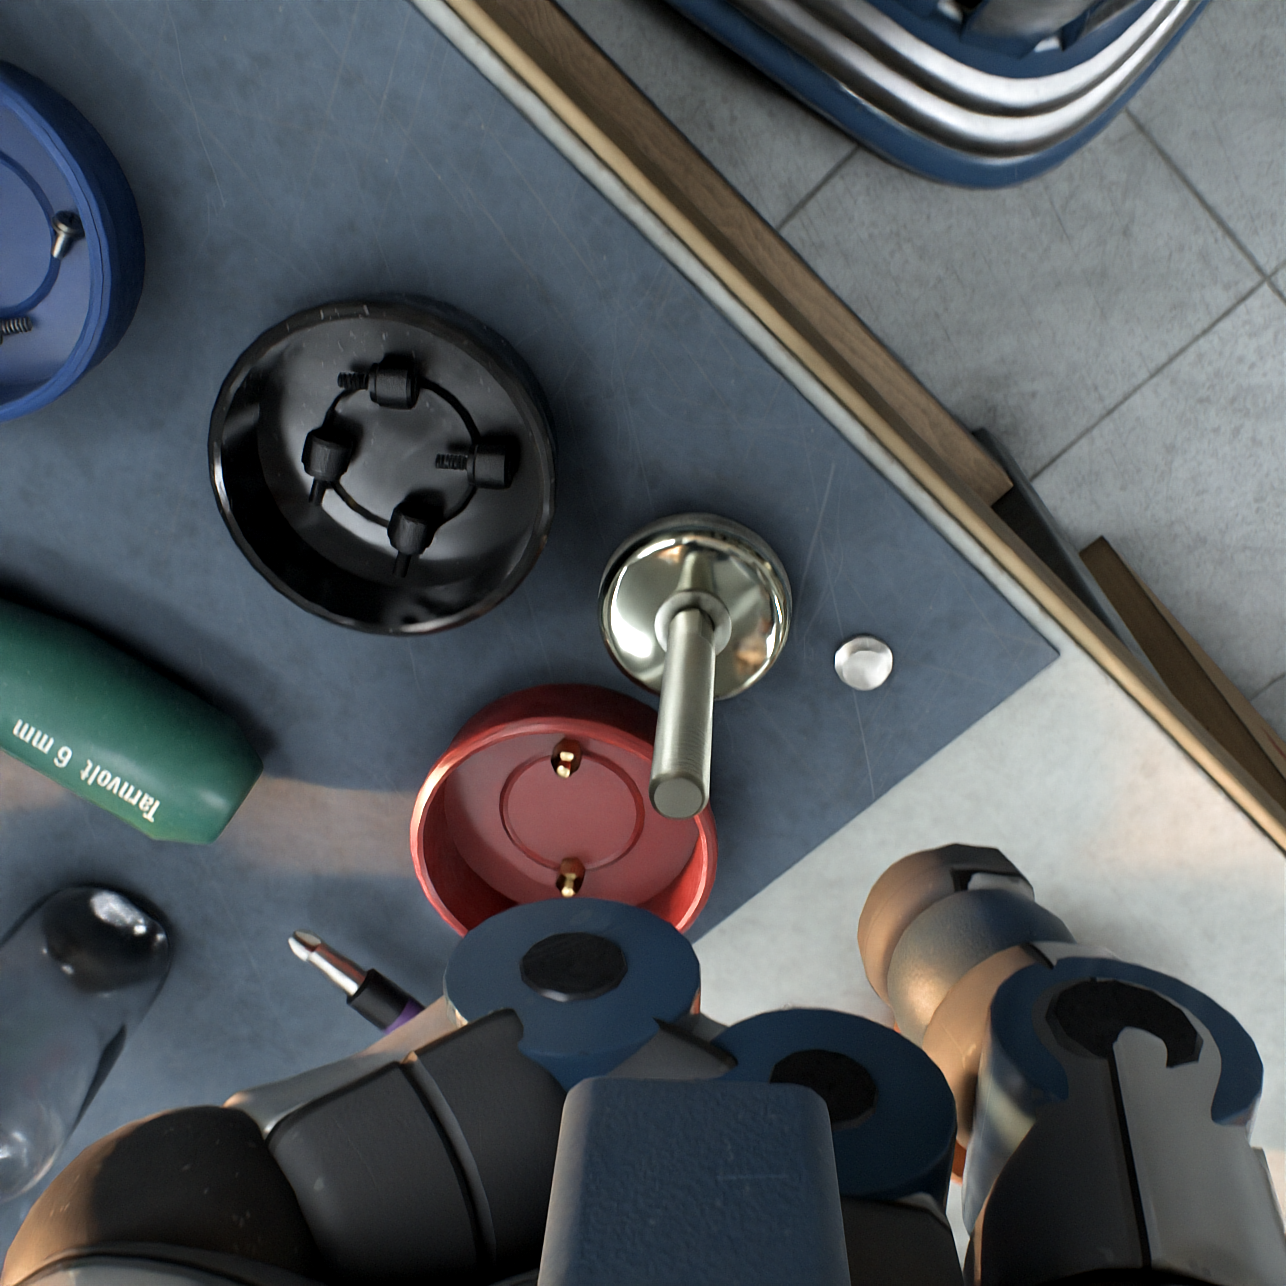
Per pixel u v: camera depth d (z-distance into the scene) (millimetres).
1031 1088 121
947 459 889
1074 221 978
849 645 280
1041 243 986
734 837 305
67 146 227
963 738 292
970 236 987
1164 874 304
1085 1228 104
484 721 282
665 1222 59
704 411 261
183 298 258
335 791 306
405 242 251
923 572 273
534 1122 101
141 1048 345
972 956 145
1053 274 995
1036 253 989
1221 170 956
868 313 1017
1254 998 318
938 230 987
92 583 287
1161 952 314
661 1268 56
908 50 736
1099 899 308
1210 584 1096
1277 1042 324
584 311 254
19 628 271
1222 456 1048
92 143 240
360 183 246
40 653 269
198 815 278
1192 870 303
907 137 832
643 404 261
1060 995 131
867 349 860
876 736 291
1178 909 308
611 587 262
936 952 148
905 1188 92
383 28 235
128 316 255
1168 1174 108
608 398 261
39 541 283
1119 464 1056
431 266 252
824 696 287
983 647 280
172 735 275
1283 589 1094
